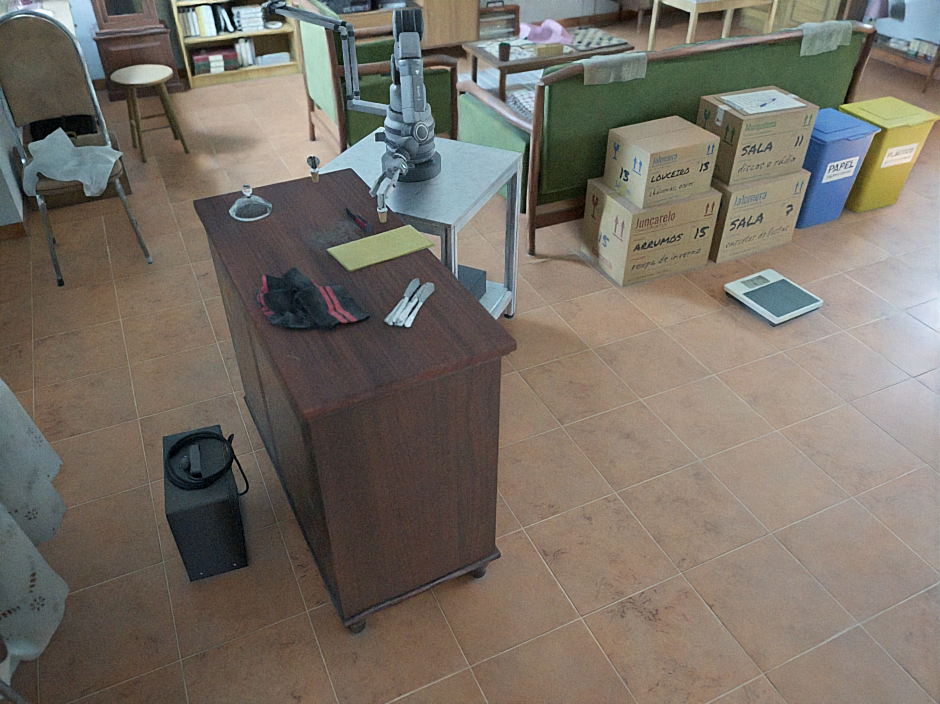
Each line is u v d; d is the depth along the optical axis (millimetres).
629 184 3169
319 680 1900
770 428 2622
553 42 4523
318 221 2035
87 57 5194
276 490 2397
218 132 4731
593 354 2951
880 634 2002
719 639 1990
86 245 3617
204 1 5078
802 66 3632
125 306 3210
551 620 2033
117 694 1871
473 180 2543
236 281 1799
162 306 3211
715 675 1911
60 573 2151
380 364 1550
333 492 1628
